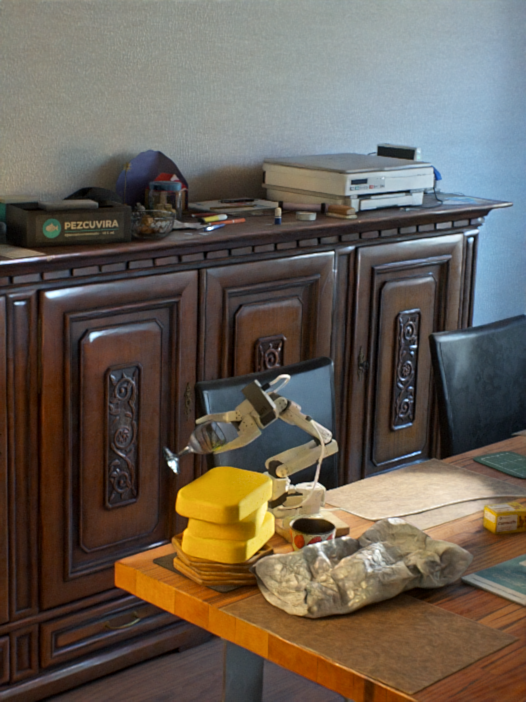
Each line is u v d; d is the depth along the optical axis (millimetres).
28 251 3389
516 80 5389
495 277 5537
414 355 4537
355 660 2306
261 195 4545
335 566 2618
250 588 2583
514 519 2903
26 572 3599
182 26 4180
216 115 4342
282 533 2837
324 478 3410
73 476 3642
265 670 3940
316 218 4114
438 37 5016
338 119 4732
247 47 4379
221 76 4326
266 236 3922
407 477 3232
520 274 5654
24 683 3651
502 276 5569
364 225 4210
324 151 4713
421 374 4585
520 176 5526
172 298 3741
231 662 2902
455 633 2421
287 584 2560
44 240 3464
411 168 4414
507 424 3933
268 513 2695
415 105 4998
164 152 4224
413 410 4586
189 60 4224
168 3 4126
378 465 4516
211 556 2562
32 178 3906
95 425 3651
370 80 4807
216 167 4383
